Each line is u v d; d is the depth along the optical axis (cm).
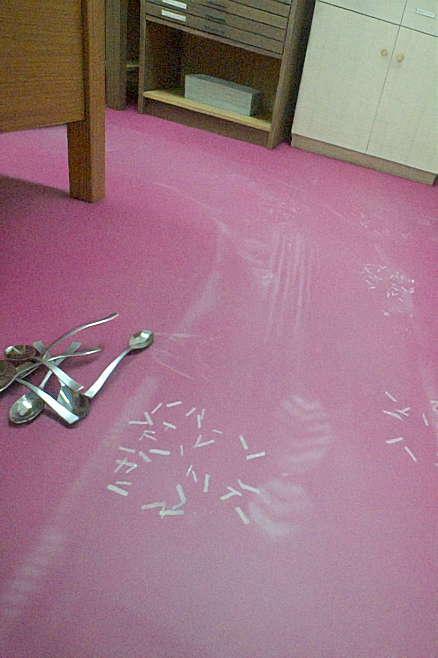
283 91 217.2
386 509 61.5
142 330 79.2
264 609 46.9
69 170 116.6
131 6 224.5
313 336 93.2
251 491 58.5
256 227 135.5
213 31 202.8
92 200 120.2
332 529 56.8
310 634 46.1
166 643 42.4
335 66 223.2
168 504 54.0
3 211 104.4
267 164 201.6
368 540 56.8
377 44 217.5
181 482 57.0
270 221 142.7
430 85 224.3
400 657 46.4
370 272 128.6
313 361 85.9
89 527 49.5
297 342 89.9
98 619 42.7
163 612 44.4
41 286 83.9
